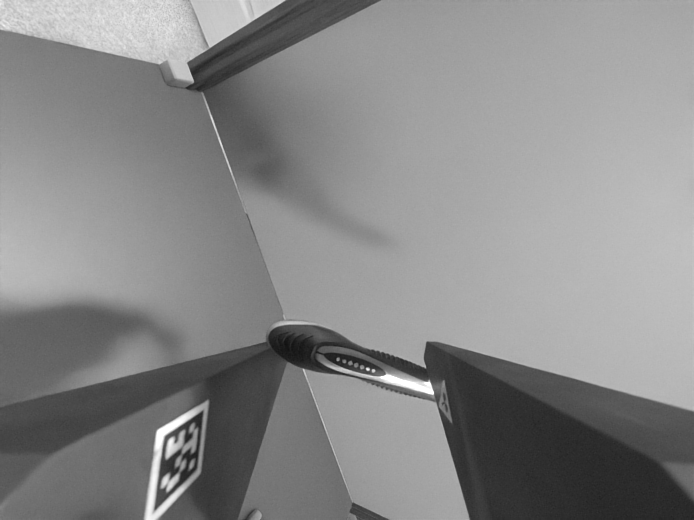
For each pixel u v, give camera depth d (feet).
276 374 0.328
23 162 0.545
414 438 1.278
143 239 0.745
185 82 0.810
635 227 0.584
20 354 0.539
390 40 0.622
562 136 0.569
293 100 0.787
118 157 0.693
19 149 0.540
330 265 1.014
